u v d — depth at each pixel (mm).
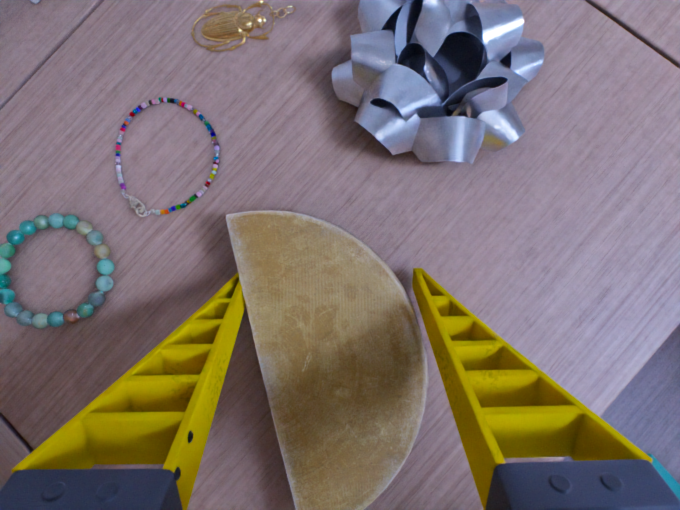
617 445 111
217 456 211
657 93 215
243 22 233
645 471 102
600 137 215
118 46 242
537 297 208
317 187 223
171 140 233
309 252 190
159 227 227
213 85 234
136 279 225
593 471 102
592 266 208
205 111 233
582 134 216
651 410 895
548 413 120
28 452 219
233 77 234
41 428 220
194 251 224
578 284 207
